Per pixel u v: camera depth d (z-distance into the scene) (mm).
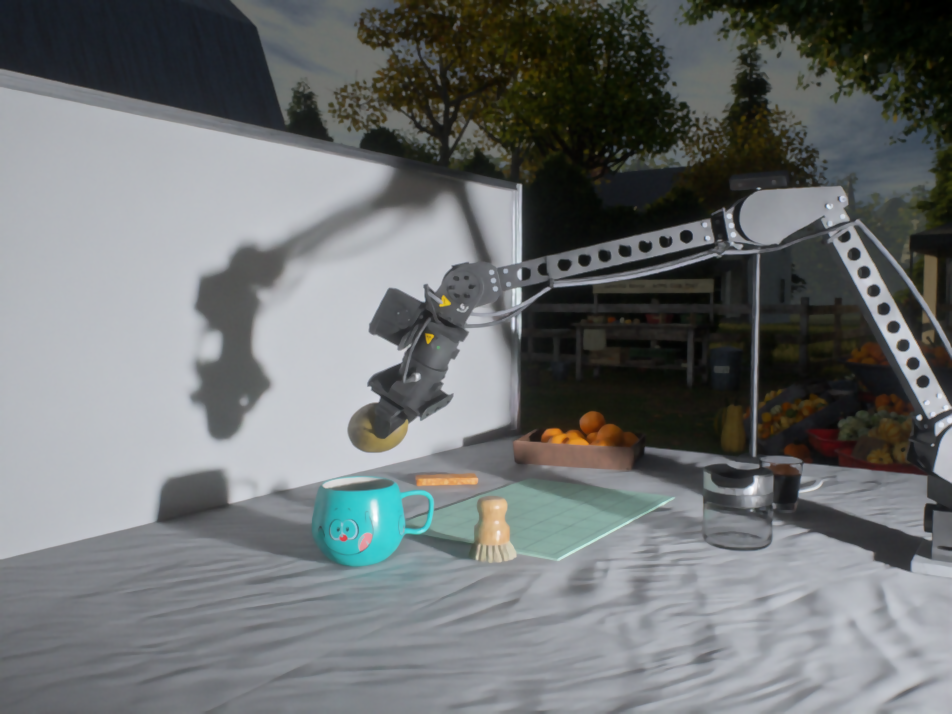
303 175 1628
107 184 1294
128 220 1325
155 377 1375
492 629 930
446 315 1120
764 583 1083
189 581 1089
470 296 1114
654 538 1289
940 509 1132
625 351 12015
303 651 871
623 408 8971
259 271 1547
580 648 880
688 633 920
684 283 11608
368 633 919
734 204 1142
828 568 1144
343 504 1111
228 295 1490
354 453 1776
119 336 1319
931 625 943
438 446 2019
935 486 1155
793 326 31054
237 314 1508
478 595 1038
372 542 1112
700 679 808
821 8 9199
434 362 1140
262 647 881
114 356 1313
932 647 883
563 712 742
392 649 877
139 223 1341
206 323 1454
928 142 12064
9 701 762
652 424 7808
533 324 15148
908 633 920
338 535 1108
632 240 1123
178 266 1403
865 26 7441
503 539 1171
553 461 1855
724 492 1220
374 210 1801
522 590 1056
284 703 759
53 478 1239
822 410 6012
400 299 1128
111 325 1307
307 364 1655
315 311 1667
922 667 834
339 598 1027
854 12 9139
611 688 789
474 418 2142
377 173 1805
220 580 1093
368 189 1783
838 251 1111
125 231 1321
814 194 1081
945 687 791
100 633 918
